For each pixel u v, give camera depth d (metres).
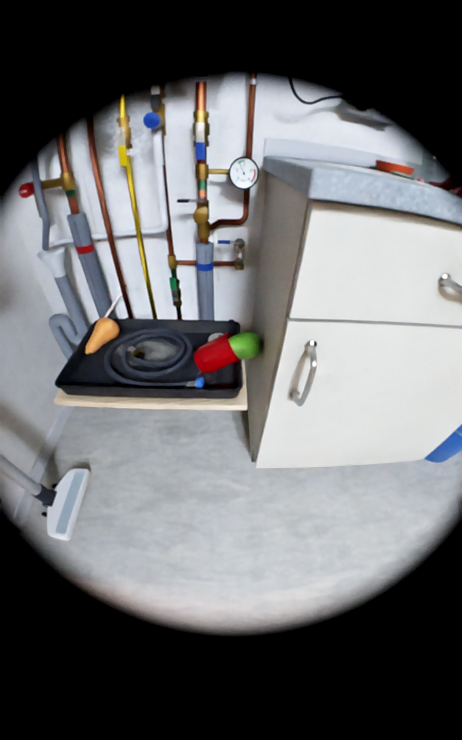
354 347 0.404
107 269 0.733
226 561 0.610
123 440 0.867
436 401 0.517
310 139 0.519
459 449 0.727
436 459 0.801
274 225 0.476
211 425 0.930
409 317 0.363
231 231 0.668
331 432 0.588
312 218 0.271
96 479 0.755
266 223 0.578
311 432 0.585
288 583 0.571
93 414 0.940
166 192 0.544
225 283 0.774
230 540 0.651
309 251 0.297
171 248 0.633
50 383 0.822
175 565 0.596
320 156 0.528
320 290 0.333
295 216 0.324
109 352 0.658
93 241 0.673
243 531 0.670
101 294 0.707
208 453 0.847
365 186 0.225
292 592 0.554
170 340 0.730
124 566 0.581
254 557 0.620
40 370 0.770
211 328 0.758
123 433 0.888
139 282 0.766
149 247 0.693
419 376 0.457
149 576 0.570
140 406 0.565
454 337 0.390
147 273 0.680
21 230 0.632
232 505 0.723
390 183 0.222
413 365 0.435
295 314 0.359
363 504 0.725
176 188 0.592
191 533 0.660
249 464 0.823
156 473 0.786
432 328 0.377
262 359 0.611
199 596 0.543
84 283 0.761
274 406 0.511
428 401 0.515
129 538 0.637
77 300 0.802
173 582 0.564
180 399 0.574
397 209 0.240
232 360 0.587
